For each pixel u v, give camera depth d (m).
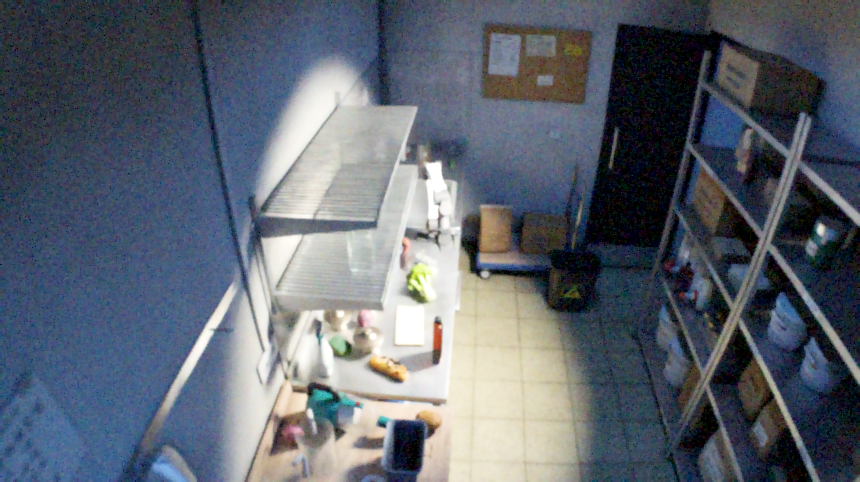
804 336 1.707
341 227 1.559
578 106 3.649
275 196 1.672
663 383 2.886
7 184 0.604
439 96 3.716
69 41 0.697
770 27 2.335
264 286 1.673
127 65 0.868
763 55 2.099
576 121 3.714
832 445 1.370
